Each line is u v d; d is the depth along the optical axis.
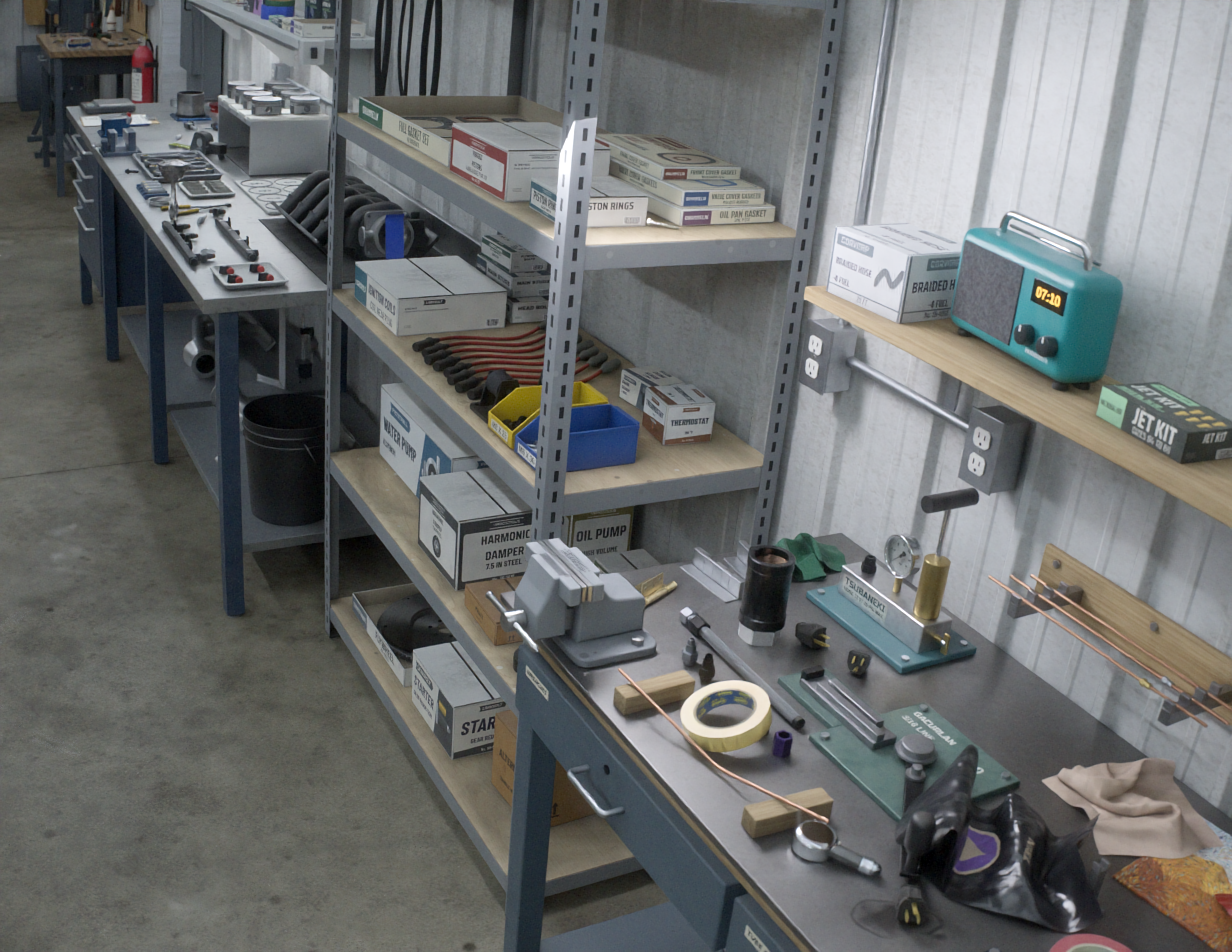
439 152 2.556
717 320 2.618
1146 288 1.690
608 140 2.467
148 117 5.289
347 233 3.537
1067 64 1.752
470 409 2.556
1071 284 1.602
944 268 1.866
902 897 1.416
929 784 1.640
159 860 2.670
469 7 3.478
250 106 4.498
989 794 1.636
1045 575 1.882
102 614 3.525
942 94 1.980
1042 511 1.912
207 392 4.526
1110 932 1.414
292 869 2.700
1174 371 1.667
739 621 1.937
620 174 2.411
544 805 2.151
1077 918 1.419
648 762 1.654
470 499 2.807
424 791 2.991
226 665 3.371
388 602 3.543
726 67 2.445
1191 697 1.564
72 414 4.743
